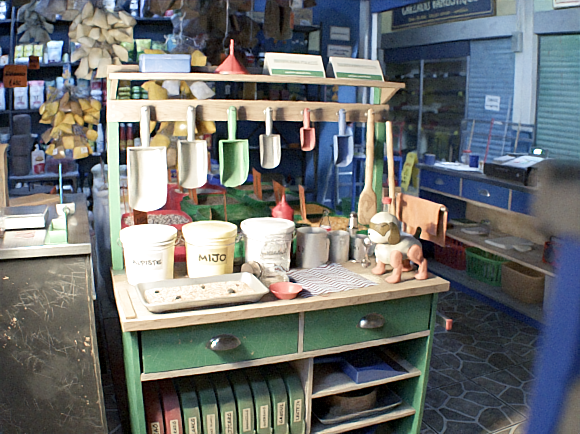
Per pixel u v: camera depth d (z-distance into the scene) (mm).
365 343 1710
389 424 2070
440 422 2243
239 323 1526
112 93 1630
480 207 4372
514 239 3818
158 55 1588
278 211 1920
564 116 6109
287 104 1875
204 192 3319
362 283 1726
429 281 1760
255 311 1505
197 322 1446
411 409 1897
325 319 1632
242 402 1637
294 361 1787
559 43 6028
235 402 1662
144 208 1721
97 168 4516
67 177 4014
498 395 2452
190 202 2998
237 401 1638
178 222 2465
